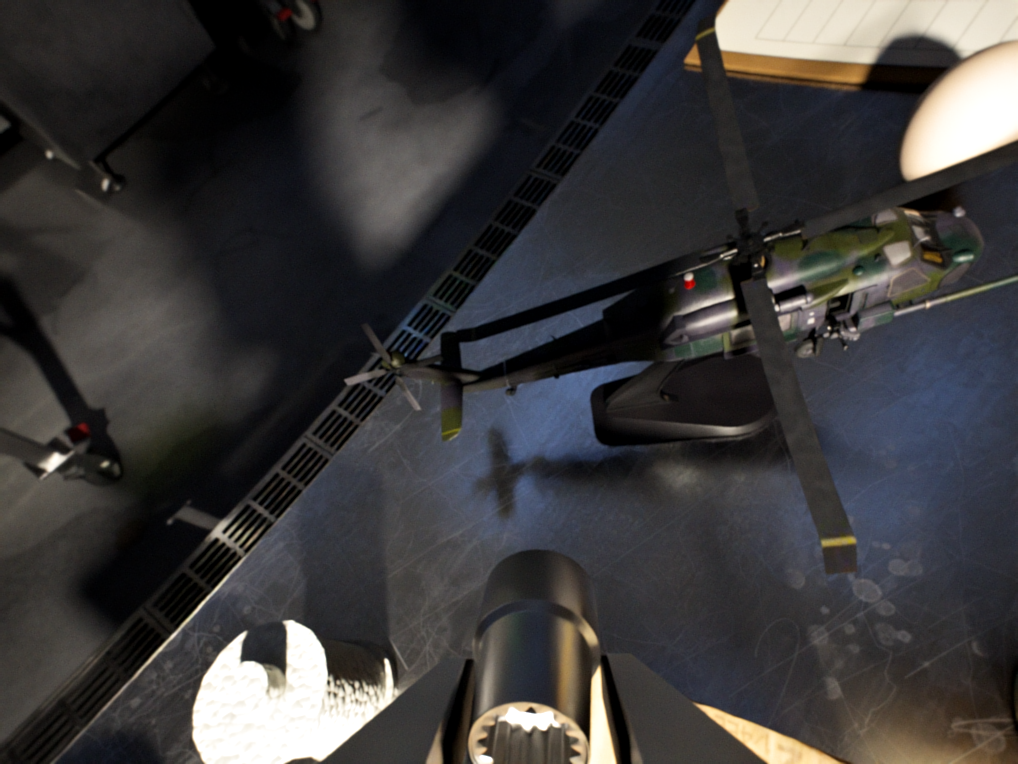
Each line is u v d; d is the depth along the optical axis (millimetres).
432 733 104
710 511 265
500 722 125
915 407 267
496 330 229
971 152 275
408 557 289
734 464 272
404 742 102
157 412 1580
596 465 287
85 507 1492
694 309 212
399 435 321
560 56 1821
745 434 276
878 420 267
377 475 313
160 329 1710
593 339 233
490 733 119
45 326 1796
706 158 354
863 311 209
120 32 1835
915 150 285
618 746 108
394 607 279
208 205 1896
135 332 1723
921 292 207
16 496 1547
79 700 1281
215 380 1589
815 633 237
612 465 285
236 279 1737
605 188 364
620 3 1845
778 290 206
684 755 94
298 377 1535
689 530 264
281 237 1774
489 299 349
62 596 1396
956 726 219
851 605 239
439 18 2026
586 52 1801
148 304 1761
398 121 1876
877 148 329
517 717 124
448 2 2046
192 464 1484
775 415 276
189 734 277
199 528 1398
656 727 103
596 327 235
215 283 1747
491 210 1637
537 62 1836
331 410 1467
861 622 236
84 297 1821
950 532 244
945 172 184
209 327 1677
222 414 1534
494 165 1706
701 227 335
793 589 245
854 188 322
